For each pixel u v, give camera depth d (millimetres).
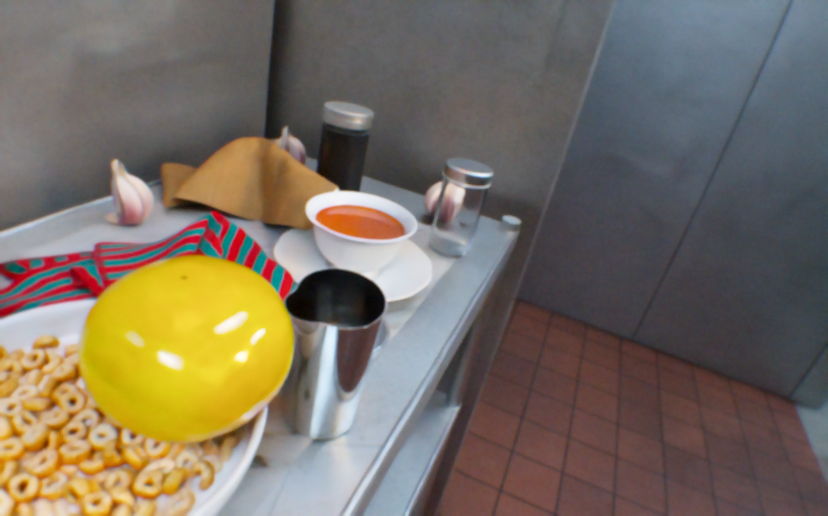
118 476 202
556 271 2106
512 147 707
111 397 186
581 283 2085
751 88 1598
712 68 1620
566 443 1503
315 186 497
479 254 578
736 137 1670
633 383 1836
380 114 761
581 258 2044
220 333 197
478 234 627
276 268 420
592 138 1851
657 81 1697
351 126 598
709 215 1799
